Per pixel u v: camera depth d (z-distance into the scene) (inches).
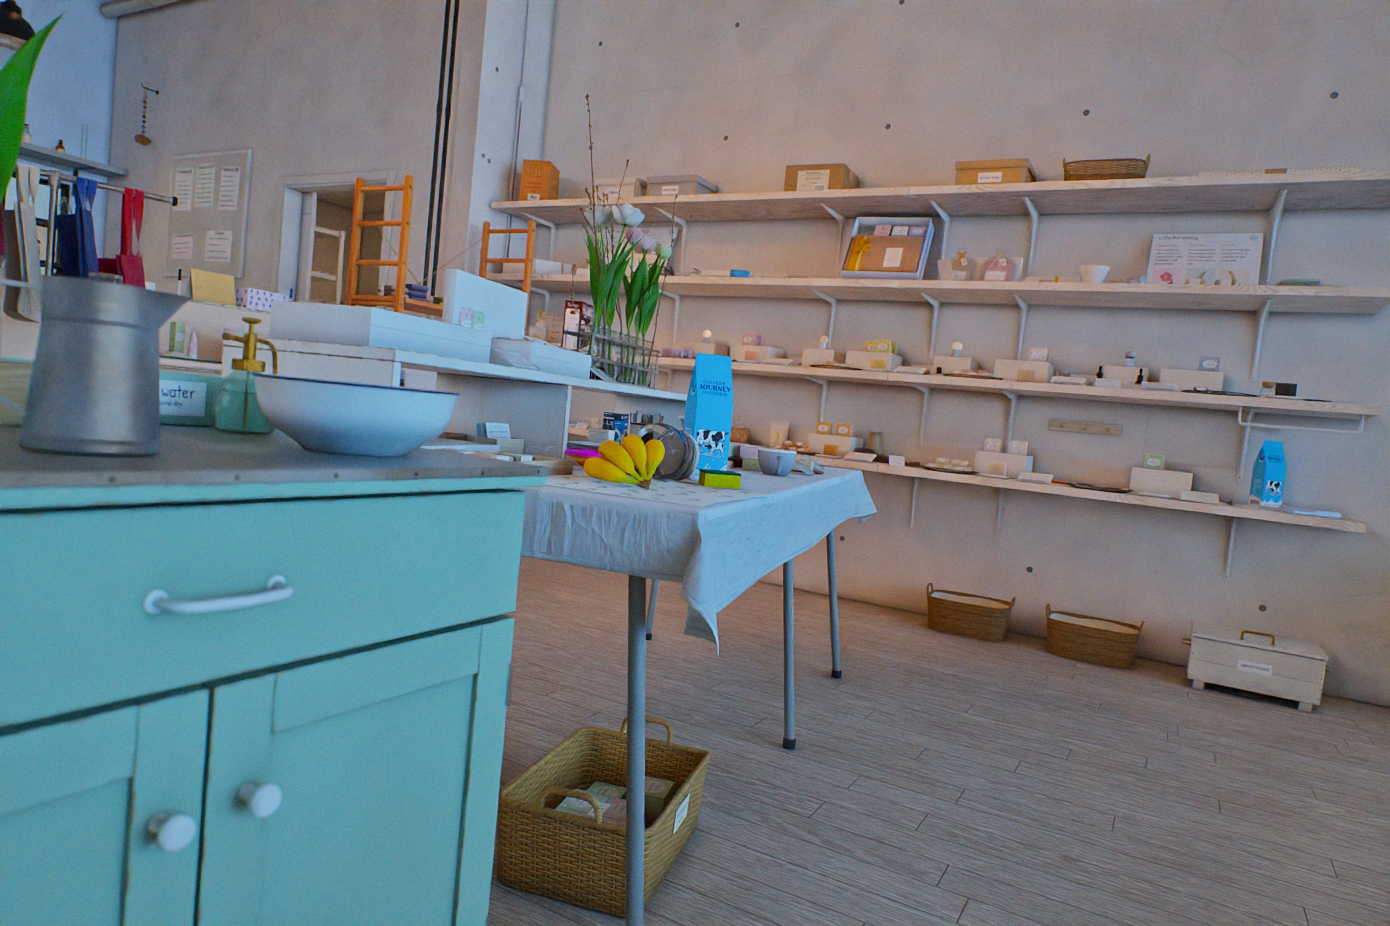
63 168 253.42
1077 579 154.07
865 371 155.57
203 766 27.94
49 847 24.49
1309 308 134.09
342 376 57.90
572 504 51.91
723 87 187.73
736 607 156.81
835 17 175.52
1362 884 74.08
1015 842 75.37
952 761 92.76
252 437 40.20
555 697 100.15
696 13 190.90
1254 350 141.22
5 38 217.09
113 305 27.07
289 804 31.27
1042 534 156.85
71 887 25.13
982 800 83.48
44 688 23.65
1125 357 144.39
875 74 171.56
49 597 23.50
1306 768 101.81
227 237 235.00
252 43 230.79
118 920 26.42
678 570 50.26
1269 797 91.63
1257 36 141.04
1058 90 155.45
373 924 35.45
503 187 201.72
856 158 173.46
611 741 74.40
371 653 33.39
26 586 23.00
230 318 145.32
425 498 34.85
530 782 65.29
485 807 40.27
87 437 26.77
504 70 197.69
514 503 39.57
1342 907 69.77
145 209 254.76
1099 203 145.77
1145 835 79.39
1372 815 89.56
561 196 208.73
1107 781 91.53
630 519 50.83
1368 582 134.21
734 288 174.29
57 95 250.74
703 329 190.18
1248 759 102.90
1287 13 139.09
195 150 242.98
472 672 38.46
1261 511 126.95
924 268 161.18
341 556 31.64
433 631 36.85
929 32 166.46
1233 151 142.66
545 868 59.57
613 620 138.43
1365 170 121.05
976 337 162.35
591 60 204.45
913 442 168.06
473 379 83.64
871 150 171.98
